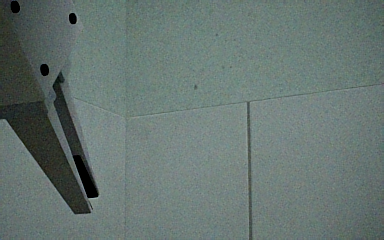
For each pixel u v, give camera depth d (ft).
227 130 3.707
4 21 1.760
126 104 3.942
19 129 1.987
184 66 3.859
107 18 3.903
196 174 3.730
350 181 3.465
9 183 3.258
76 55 3.696
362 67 3.542
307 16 3.671
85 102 3.680
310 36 3.651
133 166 3.854
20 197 3.298
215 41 3.820
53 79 1.881
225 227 3.639
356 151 3.476
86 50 3.755
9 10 1.766
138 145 3.862
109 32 3.904
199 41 3.850
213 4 3.853
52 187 3.452
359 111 3.497
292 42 3.678
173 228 3.730
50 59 1.878
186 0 3.909
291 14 3.701
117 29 3.957
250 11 3.778
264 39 3.730
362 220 3.422
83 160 2.107
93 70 3.781
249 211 3.614
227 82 3.765
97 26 3.837
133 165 3.855
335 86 3.574
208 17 3.852
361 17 3.578
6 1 1.761
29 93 1.846
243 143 3.669
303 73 3.637
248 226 3.604
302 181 3.543
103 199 3.710
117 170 3.811
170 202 3.756
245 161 3.653
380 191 3.412
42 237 3.375
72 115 2.048
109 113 3.806
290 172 3.569
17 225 3.270
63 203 3.496
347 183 3.469
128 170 3.861
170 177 3.775
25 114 1.932
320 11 3.652
